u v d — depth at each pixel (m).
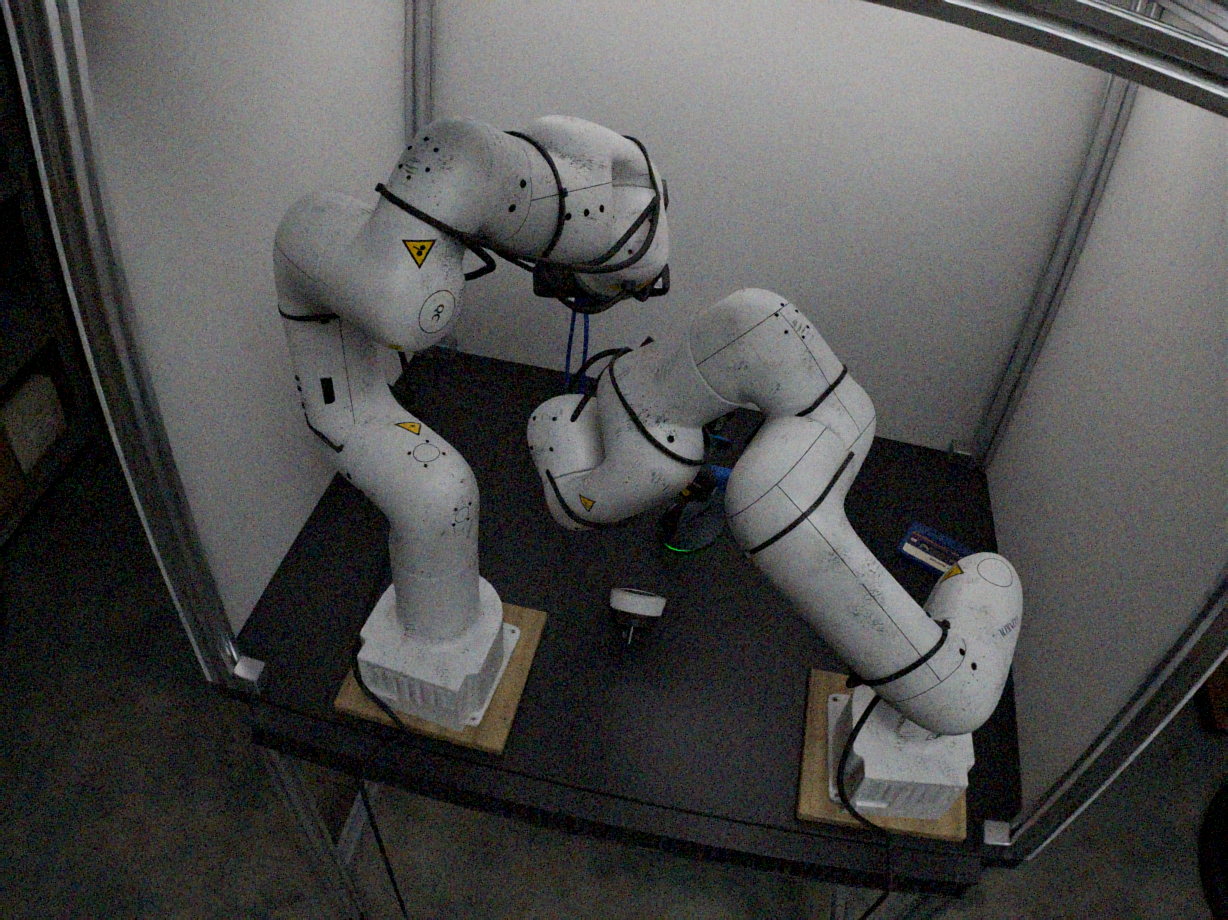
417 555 0.726
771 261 1.115
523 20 0.962
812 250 1.093
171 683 1.699
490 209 0.562
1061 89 0.880
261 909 1.377
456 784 0.805
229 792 1.541
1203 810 1.673
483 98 1.038
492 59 1.002
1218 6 0.593
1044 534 0.959
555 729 0.860
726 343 0.634
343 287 0.562
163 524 0.679
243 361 0.802
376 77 0.928
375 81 0.929
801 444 0.600
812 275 1.116
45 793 1.449
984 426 1.182
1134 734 0.627
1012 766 0.866
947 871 0.774
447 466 0.699
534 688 0.894
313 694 0.854
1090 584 0.807
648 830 0.791
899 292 1.105
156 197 0.600
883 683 0.601
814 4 0.887
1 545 1.761
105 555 1.922
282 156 0.776
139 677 1.694
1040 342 1.071
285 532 0.973
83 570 1.878
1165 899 1.508
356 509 1.051
